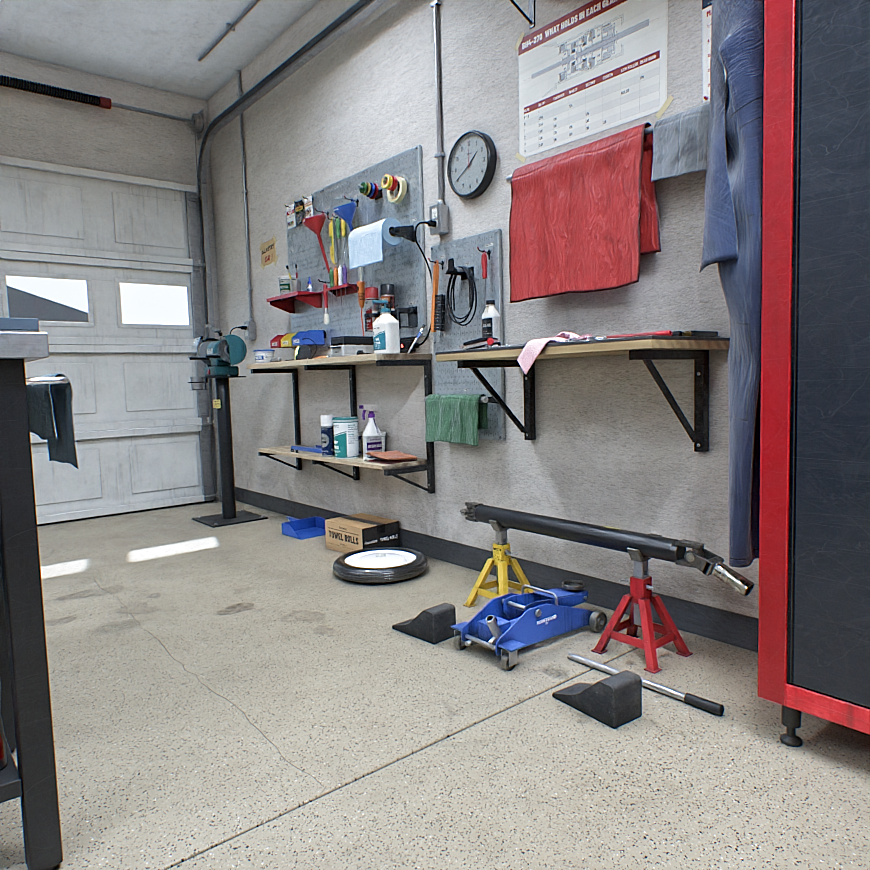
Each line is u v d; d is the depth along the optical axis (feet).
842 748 4.719
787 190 4.413
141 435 14.542
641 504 7.229
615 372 7.359
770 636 4.715
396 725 5.217
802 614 4.543
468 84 8.772
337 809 4.214
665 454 6.964
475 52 8.632
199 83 14.310
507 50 8.214
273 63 12.715
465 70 8.795
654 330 6.956
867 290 4.107
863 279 4.119
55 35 12.201
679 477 6.861
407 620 7.335
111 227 13.981
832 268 4.246
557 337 6.697
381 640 6.933
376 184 10.219
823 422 4.353
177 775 4.634
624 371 7.270
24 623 3.593
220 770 4.679
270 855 3.820
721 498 6.532
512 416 8.088
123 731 5.251
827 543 4.388
